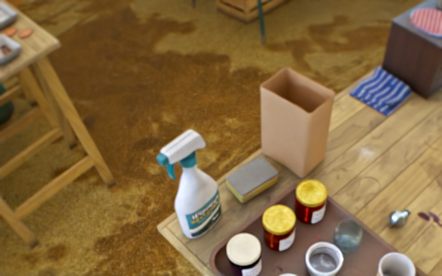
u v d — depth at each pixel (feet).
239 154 6.638
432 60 3.299
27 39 4.428
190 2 8.857
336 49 7.835
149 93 7.409
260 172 3.166
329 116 2.887
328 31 8.132
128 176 6.532
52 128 7.144
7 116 7.257
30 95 7.176
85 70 7.867
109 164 6.667
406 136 3.448
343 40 7.977
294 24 8.273
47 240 6.062
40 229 6.158
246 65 7.661
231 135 6.832
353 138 3.447
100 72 7.799
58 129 6.224
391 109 3.588
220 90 7.353
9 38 4.484
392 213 2.997
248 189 3.099
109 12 8.876
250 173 3.165
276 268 2.918
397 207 3.124
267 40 8.021
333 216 3.077
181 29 8.335
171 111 7.156
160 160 2.273
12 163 5.965
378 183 3.229
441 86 3.708
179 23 8.452
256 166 3.194
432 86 3.534
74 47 8.290
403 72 3.630
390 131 3.477
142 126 7.022
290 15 8.444
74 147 6.879
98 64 7.929
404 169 3.289
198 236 3.034
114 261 5.856
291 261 2.938
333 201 3.076
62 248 5.988
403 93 3.624
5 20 4.530
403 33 3.326
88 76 7.767
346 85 7.327
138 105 7.274
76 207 6.308
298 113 2.724
